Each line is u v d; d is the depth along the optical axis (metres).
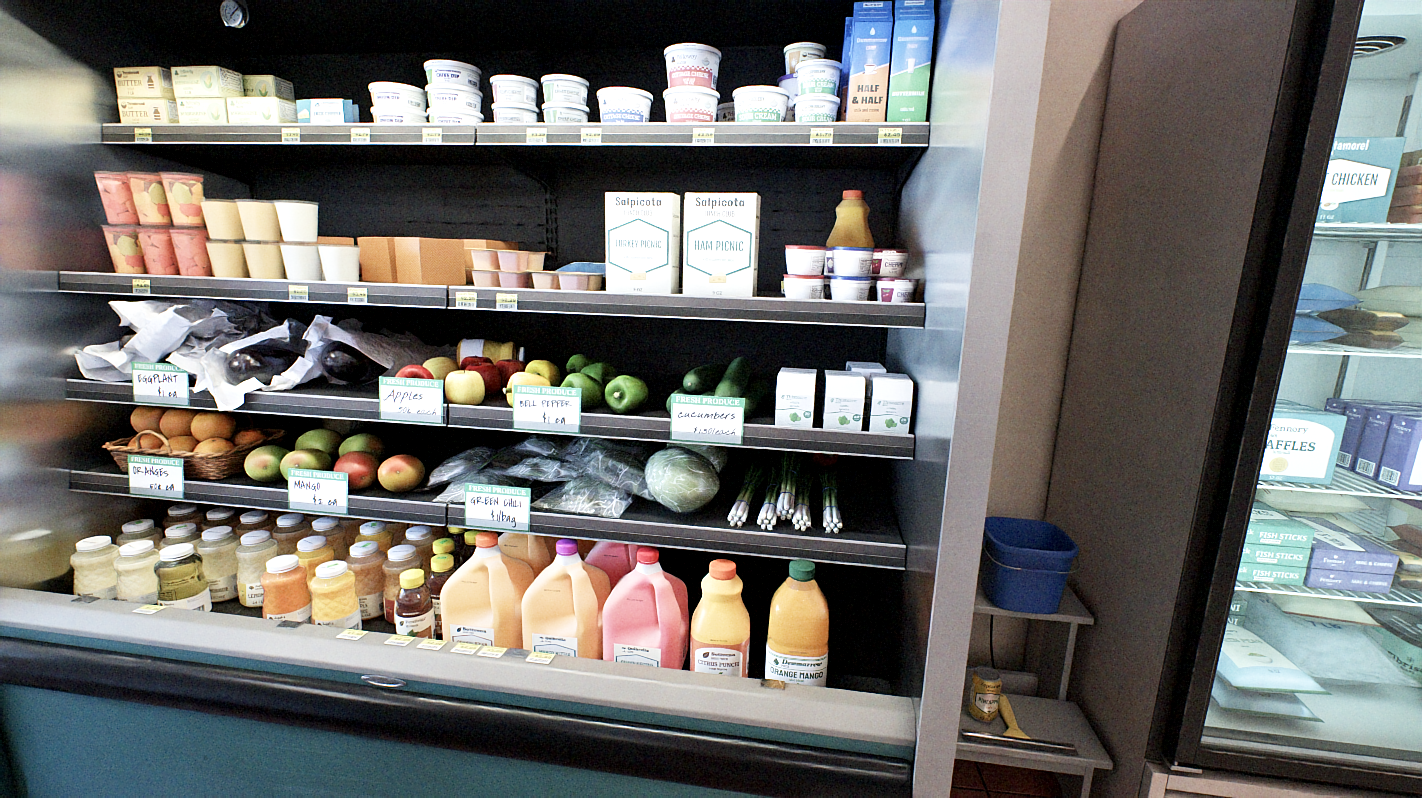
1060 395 1.876
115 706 1.256
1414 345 1.247
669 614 1.192
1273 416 1.237
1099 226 1.689
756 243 1.185
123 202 1.359
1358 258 1.631
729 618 1.183
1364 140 1.131
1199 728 1.251
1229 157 1.172
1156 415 1.362
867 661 1.324
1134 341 1.472
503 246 1.574
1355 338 1.236
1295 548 1.280
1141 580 1.381
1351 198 1.152
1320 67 1.004
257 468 1.360
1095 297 1.687
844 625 1.454
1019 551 1.523
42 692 1.279
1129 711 1.398
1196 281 1.249
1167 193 1.371
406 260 1.401
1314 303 1.191
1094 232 1.717
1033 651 1.967
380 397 1.290
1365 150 1.134
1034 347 1.860
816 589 1.154
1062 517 1.812
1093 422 1.655
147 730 1.257
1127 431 1.479
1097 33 1.676
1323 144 1.023
